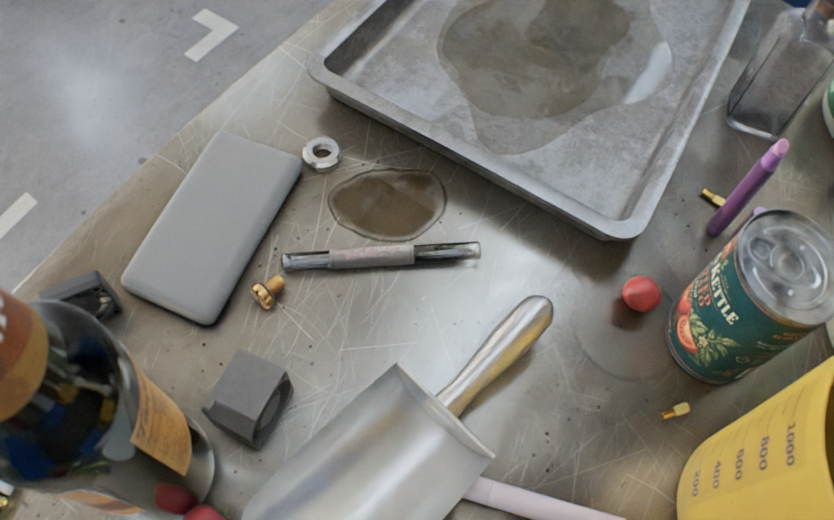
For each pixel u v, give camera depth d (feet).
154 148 5.031
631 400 1.230
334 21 1.679
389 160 1.469
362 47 1.587
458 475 1.100
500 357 1.147
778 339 1.023
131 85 5.342
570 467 1.161
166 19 5.755
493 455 1.080
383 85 1.560
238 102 1.528
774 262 1.020
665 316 1.321
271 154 1.395
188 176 1.358
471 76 1.592
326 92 1.557
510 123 1.526
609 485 1.147
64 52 5.510
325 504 1.086
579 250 1.386
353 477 1.112
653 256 1.390
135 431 0.719
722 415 1.222
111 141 5.044
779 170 1.535
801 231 1.058
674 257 1.392
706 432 1.204
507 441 1.180
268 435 1.153
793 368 1.277
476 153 1.362
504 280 1.341
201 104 5.272
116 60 5.479
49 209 4.704
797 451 0.754
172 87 5.349
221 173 1.364
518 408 1.212
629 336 1.295
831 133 1.601
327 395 1.202
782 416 0.834
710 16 1.783
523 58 1.635
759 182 1.229
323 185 1.426
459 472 1.105
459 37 1.657
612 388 1.240
